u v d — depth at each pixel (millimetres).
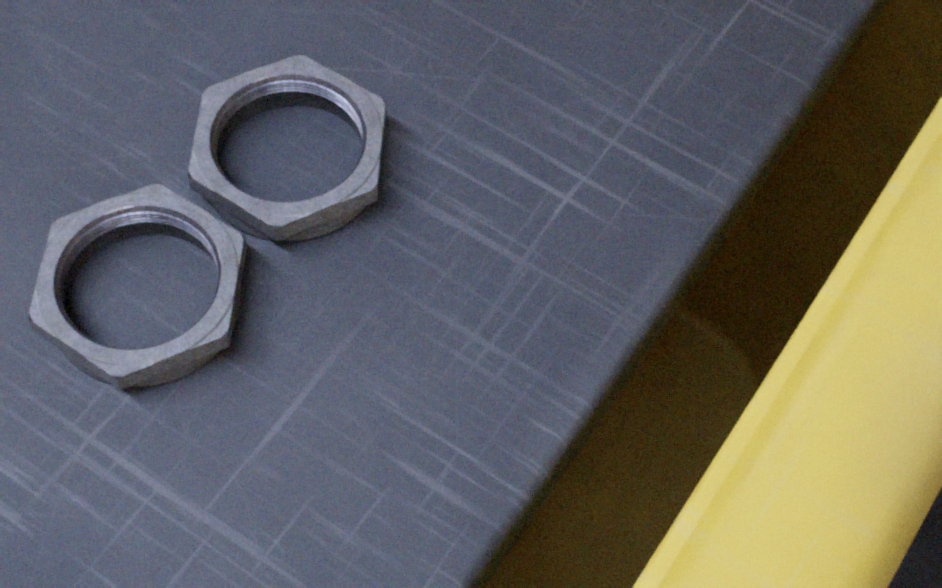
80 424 365
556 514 853
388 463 363
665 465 871
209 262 390
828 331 205
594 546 844
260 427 367
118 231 389
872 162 716
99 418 366
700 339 916
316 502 357
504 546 359
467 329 383
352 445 365
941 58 640
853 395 197
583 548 843
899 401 197
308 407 370
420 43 431
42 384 370
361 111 400
